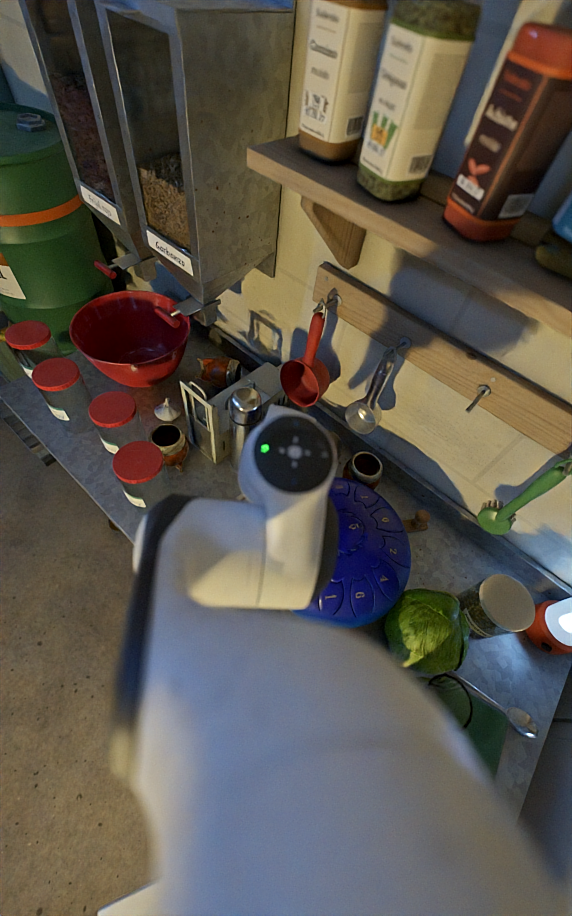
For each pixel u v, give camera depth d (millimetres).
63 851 1103
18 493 1692
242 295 949
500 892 74
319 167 466
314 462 305
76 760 1217
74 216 1010
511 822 97
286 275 811
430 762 99
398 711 114
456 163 497
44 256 1006
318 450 310
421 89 347
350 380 868
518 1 384
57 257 1027
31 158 854
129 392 1003
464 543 875
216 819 93
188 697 136
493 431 694
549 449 615
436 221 420
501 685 716
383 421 874
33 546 1572
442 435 780
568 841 630
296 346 925
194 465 903
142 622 181
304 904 71
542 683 727
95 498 825
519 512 763
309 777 92
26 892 1051
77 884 1071
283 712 113
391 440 893
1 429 1865
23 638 1386
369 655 145
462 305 599
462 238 404
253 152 472
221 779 103
